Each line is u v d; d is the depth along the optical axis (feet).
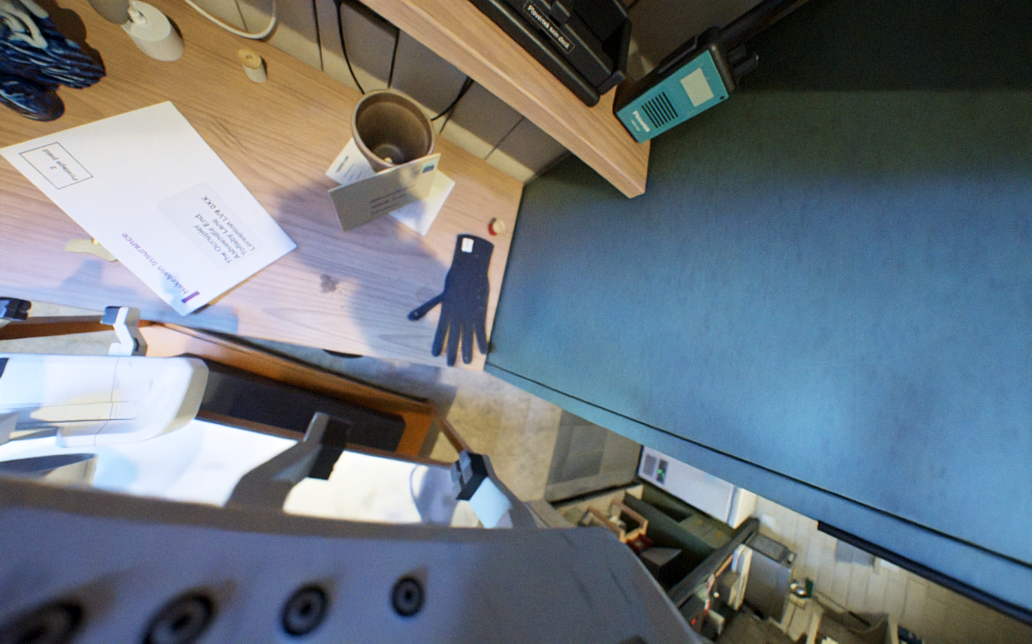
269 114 1.067
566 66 0.651
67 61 0.681
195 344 2.420
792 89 0.617
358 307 1.317
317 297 1.214
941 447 0.346
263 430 1.461
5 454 0.889
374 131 1.210
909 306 0.404
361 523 0.202
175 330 2.335
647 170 0.986
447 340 1.586
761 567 4.923
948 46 0.406
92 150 0.768
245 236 1.036
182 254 0.916
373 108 1.091
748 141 0.691
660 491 7.196
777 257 0.590
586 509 6.031
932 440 0.354
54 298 0.751
